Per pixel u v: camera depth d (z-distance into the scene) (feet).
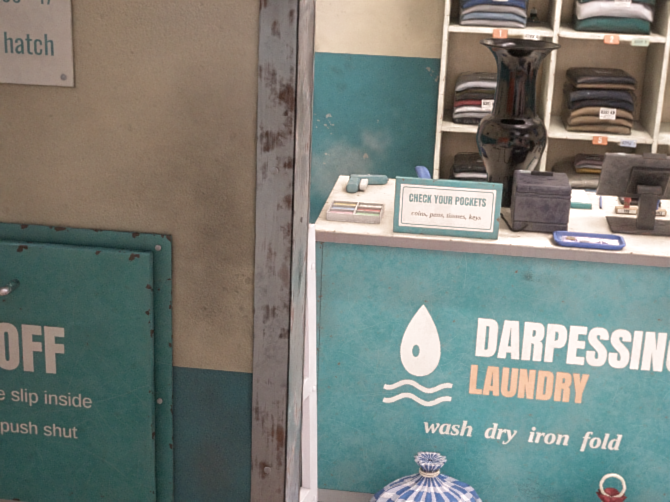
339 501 10.080
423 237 9.129
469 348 9.487
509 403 9.592
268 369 4.749
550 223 9.329
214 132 4.478
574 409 9.531
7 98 4.548
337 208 9.689
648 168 9.372
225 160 4.507
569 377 9.448
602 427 9.548
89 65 4.461
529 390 9.530
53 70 4.473
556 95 14.962
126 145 4.543
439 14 14.873
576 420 9.559
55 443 4.918
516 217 9.342
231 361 4.774
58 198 4.651
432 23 14.920
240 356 4.762
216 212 4.580
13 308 4.745
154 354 4.790
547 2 14.616
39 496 5.012
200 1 4.327
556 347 9.382
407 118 15.350
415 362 9.588
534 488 9.804
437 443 9.794
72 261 4.643
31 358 4.805
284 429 4.825
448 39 14.483
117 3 4.371
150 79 4.446
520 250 9.045
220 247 4.624
